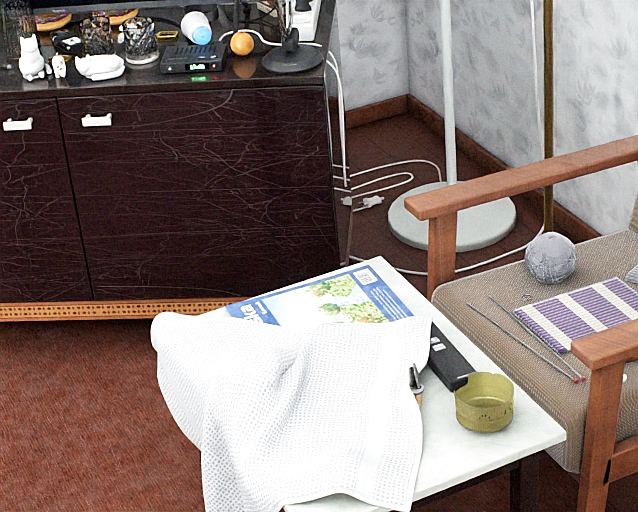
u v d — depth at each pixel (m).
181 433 3.064
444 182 3.879
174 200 3.035
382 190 3.915
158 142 2.963
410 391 2.248
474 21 3.801
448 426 2.233
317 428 2.235
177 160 2.983
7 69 3.019
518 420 2.232
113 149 2.978
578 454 2.406
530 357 2.516
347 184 3.375
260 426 2.246
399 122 4.261
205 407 2.350
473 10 3.787
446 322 2.476
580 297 2.668
